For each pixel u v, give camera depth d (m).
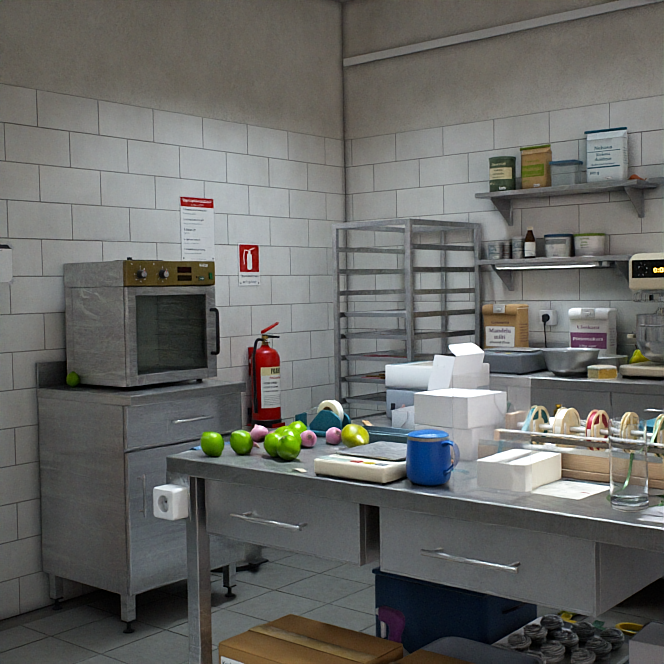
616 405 3.816
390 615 2.373
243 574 4.417
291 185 5.135
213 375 4.079
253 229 4.921
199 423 3.891
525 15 4.729
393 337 4.581
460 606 2.545
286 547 2.093
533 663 2.223
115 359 3.793
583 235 4.410
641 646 2.178
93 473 3.751
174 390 3.757
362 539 1.969
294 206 5.155
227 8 4.767
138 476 3.659
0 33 3.833
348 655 2.186
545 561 1.701
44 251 3.993
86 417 3.763
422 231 5.115
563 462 1.949
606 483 1.882
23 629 3.760
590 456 1.911
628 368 3.873
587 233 4.401
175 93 4.520
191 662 2.305
